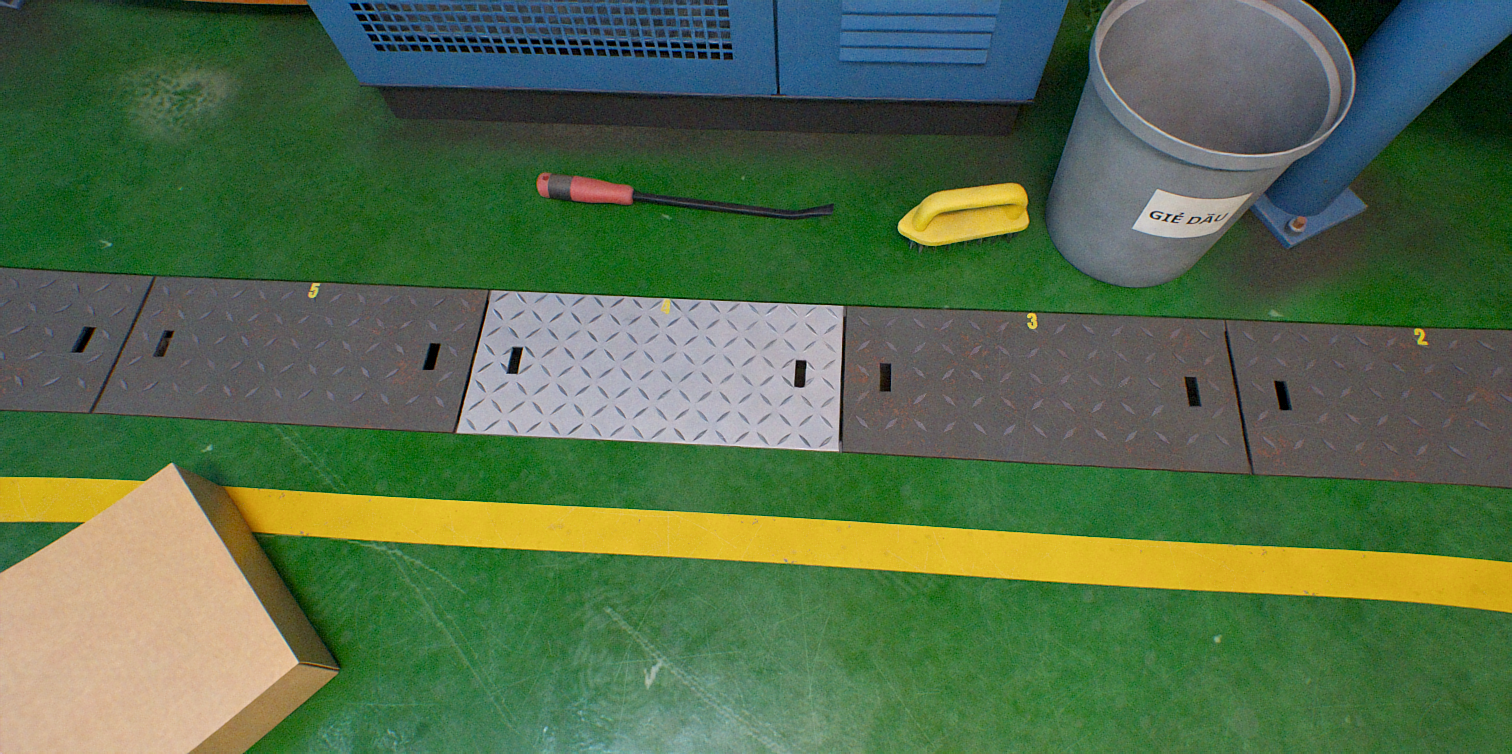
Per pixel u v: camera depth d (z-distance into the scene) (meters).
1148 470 0.916
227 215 1.113
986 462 0.926
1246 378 0.960
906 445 0.939
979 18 0.934
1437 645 0.828
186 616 0.798
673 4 0.946
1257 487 0.904
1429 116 1.114
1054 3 0.910
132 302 1.059
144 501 0.849
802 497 0.916
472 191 1.116
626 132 1.152
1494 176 1.068
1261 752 0.791
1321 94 0.823
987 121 1.100
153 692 0.770
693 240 1.071
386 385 0.995
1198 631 0.842
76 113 1.199
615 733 0.819
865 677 0.834
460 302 1.042
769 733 0.815
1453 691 0.811
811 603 0.866
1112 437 0.935
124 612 0.802
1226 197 0.827
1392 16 0.833
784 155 1.125
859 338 1.001
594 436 0.957
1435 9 0.787
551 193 1.084
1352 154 0.932
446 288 1.052
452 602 0.880
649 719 0.824
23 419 0.991
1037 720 0.811
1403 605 0.845
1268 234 1.043
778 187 1.103
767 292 1.033
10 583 0.820
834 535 0.896
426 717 0.831
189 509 0.844
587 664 0.848
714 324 1.016
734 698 0.829
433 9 1.036
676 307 1.029
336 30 1.014
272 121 1.183
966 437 0.941
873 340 0.999
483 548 0.904
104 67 1.238
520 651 0.856
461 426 0.969
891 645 0.846
